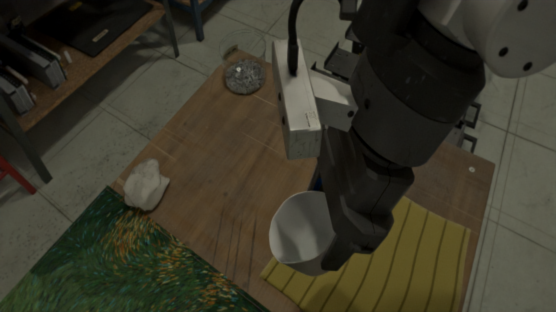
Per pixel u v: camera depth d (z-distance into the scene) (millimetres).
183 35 2490
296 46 271
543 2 188
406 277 573
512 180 1689
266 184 689
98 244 634
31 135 2019
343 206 321
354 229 316
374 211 325
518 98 1987
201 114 806
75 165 1878
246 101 822
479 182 667
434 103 252
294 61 277
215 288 578
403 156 282
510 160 1756
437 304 546
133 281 592
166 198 683
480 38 206
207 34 2482
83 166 1872
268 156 728
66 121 2068
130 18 2078
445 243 601
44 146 1966
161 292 579
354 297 559
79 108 2124
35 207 1742
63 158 1910
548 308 1360
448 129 273
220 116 799
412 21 253
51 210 1727
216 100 829
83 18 2104
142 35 2515
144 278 594
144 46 2440
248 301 564
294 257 432
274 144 745
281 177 697
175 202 677
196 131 777
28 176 1853
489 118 1914
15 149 1965
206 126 784
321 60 2260
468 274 571
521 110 1935
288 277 582
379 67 267
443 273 573
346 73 1421
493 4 193
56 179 1832
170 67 2298
